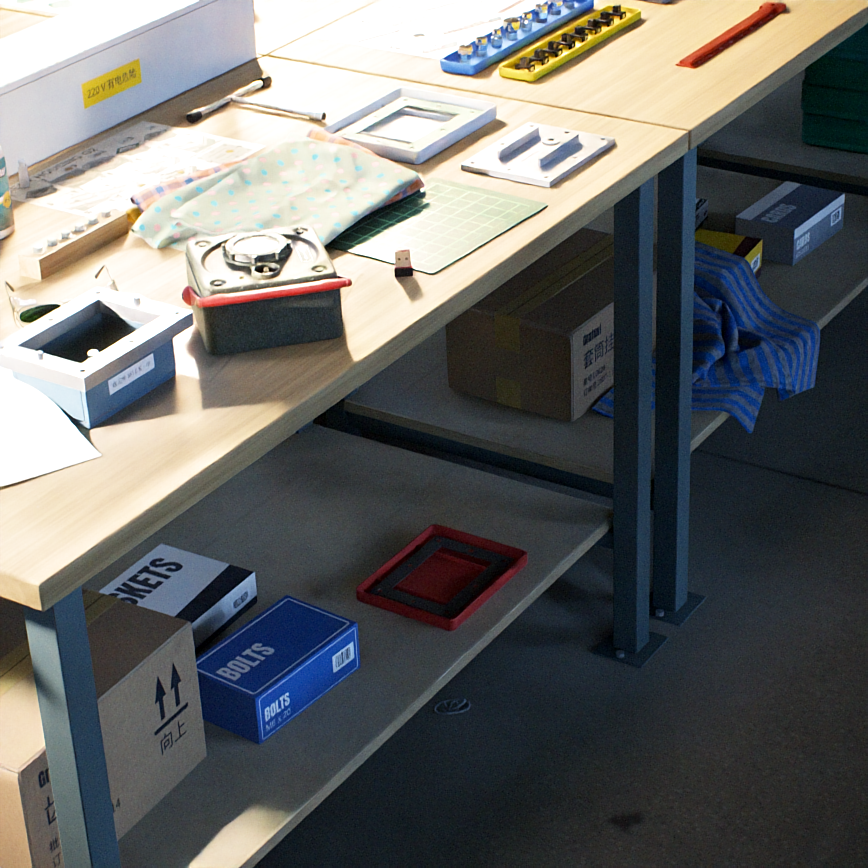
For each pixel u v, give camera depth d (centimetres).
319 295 222.4
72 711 197.6
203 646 277.7
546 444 322.9
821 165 419.0
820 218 381.8
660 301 295.9
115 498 197.2
